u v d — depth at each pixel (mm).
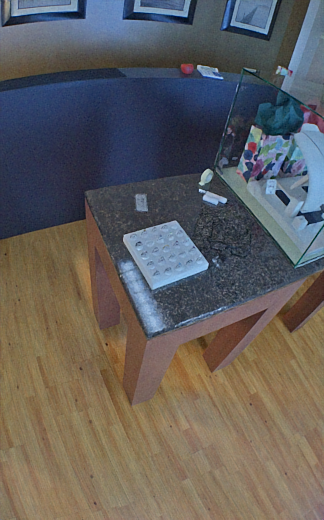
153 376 1072
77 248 2031
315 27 2779
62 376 1468
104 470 1195
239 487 1209
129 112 1674
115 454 1257
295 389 1601
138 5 2210
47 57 2320
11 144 1479
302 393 1587
